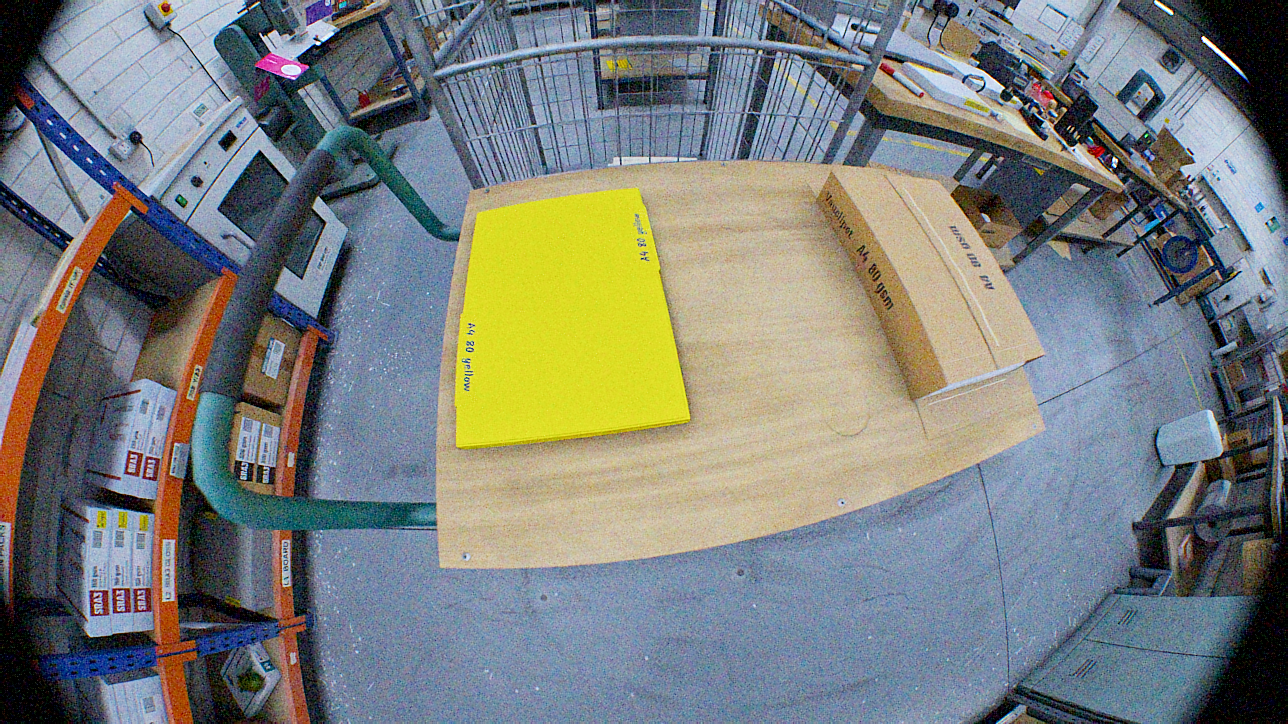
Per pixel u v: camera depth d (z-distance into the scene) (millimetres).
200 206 582
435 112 1980
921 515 912
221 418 126
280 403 929
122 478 320
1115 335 1174
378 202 1578
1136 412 948
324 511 188
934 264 302
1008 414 284
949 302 282
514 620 838
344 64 1645
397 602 838
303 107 1205
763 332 331
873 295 339
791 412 298
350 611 808
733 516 265
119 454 339
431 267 1356
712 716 707
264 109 976
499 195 420
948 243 315
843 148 1699
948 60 588
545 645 809
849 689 702
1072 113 466
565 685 757
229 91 830
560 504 271
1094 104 380
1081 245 1514
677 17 1570
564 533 262
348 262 1405
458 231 430
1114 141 683
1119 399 997
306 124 1258
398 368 1168
